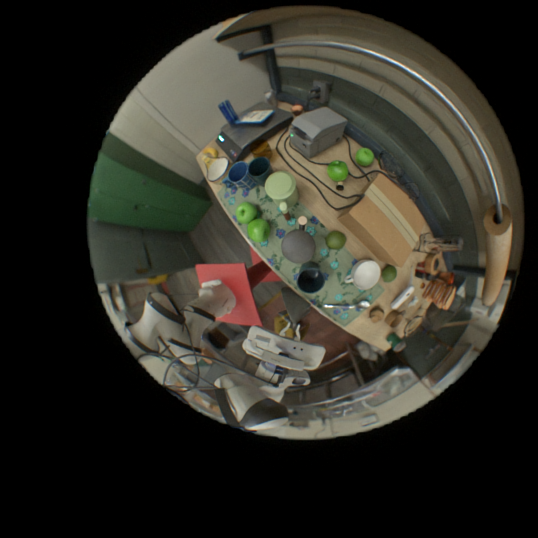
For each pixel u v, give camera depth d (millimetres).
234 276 436
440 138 156
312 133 328
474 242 166
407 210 293
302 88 384
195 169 1038
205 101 249
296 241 293
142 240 433
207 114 328
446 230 340
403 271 393
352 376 485
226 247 1293
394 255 278
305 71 261
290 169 444
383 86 167
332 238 356
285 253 292
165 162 584
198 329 169
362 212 292
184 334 111
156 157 437
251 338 181
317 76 269
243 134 396
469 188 138
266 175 346
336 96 334
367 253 406
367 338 353
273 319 1183
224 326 891
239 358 1029
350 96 297
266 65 265
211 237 1307
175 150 616
